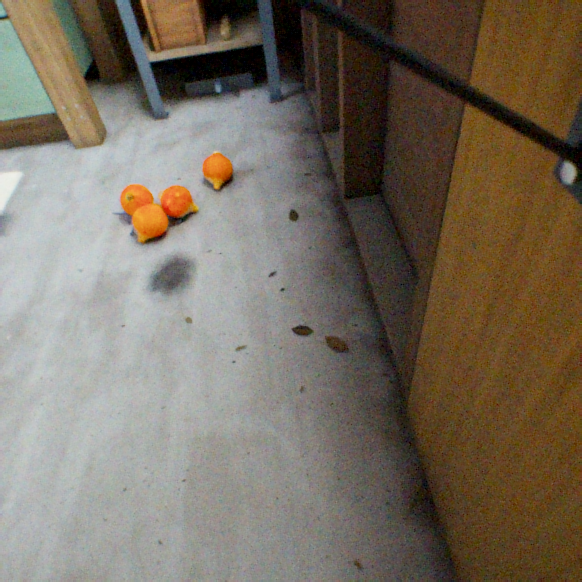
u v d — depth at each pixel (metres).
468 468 0.446
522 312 0.295
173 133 1.429
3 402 0.796
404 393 0.706
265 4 1.296
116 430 0.735
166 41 1.370
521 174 0.271
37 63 1.234
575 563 0.277
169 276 0.974
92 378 0.811
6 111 1.319
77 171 1.329
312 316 0.855
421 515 0.601
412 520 0.598
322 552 0.583
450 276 0.415
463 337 0.406
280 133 1.355
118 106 1.618
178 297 0.928
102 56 1.699
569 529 0.278
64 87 1.287
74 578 0.594
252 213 1.097
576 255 0.231
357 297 0.876
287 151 1.279
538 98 0.243
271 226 1.055
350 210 1.004
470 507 0.458
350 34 0.154
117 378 0.805
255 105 1.504
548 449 0.288
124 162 1.336
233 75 1.580
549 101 0.234
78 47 1.576
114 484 0.674
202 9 1.417
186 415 0.740
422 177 0.732
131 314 0.909
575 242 0.231
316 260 0.959
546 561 0.313
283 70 1.681
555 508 0.290
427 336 0.518
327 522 0.607
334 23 0.151
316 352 0.798
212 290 0.931
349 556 0.577
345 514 0.611
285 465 0.666
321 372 0.769
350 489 0.633
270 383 0.765
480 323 0.364
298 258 0.970
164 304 0.919
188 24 1.343
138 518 0.637
